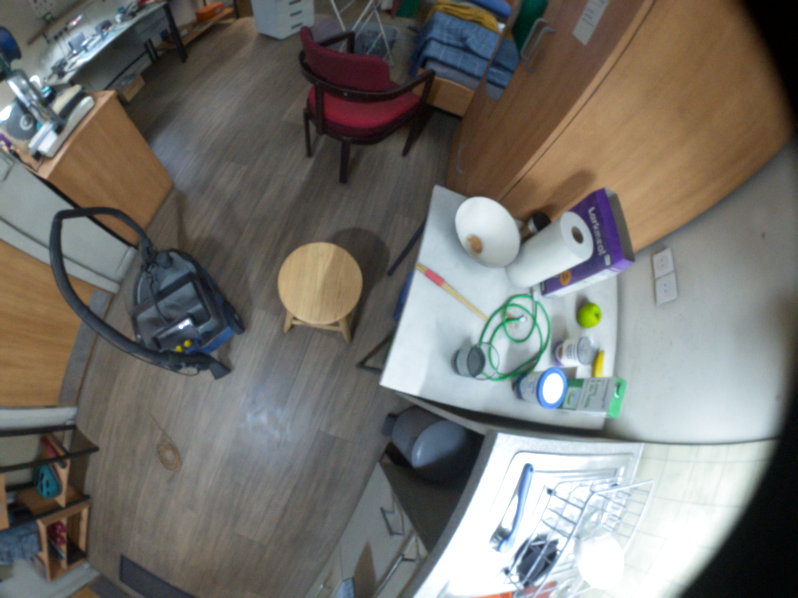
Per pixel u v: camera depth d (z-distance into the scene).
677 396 0.250
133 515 0.860
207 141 1.737
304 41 0.904
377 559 0.475
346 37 1.220
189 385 1.190
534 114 0.553
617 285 0.642
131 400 1.133
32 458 0.643
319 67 0.977
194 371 1.218
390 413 1.168
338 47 2.202
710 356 0.181
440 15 1.535
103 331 0.523
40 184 0.691
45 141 0.734
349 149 1.313
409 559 0.343
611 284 0.631
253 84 1.970
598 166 0.444
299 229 1.496
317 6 2.660
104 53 1.624
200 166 1.656
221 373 1.146
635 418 0.367
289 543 0.896
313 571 0.822
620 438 0.385
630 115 0.291
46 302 0.847
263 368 1.239
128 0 1.474
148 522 0.858
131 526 0.823
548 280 0.597
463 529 0.294
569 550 0.220
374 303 1.359
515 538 0.250
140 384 1.170
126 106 1.963
